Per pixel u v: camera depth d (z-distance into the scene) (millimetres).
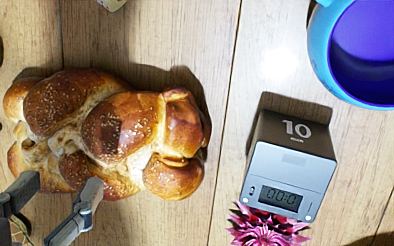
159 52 359
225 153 389
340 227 396
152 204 436
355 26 308
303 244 415
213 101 368
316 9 279
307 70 337
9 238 191
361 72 321
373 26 305
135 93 331
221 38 341
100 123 324
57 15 366
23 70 399
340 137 356
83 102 344
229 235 431
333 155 300
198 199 420
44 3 363
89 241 483
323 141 318
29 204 479
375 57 315
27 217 489
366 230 391
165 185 344
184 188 350
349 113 344
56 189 391
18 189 267
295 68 338
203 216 428
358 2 300
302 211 318
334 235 401
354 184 372
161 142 342
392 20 300
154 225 449
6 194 258
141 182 371
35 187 289
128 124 322
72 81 339
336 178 374
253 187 321
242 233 396
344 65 322
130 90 364
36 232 497
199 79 362
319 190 306
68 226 235
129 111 323
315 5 313
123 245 473
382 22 302
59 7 363
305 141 312
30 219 489
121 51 367
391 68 315
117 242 473
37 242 505
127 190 364
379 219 382
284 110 356
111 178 354
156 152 351
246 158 386
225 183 404
